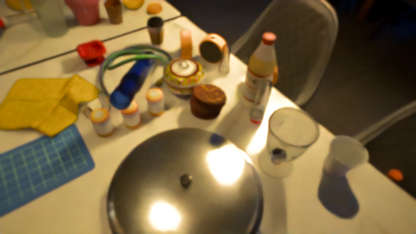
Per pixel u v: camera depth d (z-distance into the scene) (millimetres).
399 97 1925
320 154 718
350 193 646
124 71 922
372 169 692
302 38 1062
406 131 864
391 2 2554
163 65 950
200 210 570
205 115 778
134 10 1205
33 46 1003
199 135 704
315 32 1014
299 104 1056
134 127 751
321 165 695
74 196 621
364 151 632
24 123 739
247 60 1326
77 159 683
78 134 736
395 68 2149
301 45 1074
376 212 617
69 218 588
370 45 2359
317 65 1026
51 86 859
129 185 604
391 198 641
